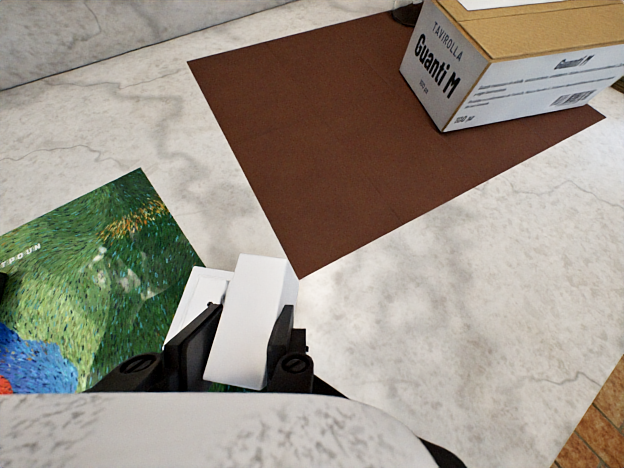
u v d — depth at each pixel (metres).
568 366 0.163
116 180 0.210
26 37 0.234
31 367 0.150
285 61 0.294
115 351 0.155
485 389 0.155
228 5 0.311
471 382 0.157
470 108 0.227
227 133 0.240
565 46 0.193
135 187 0.208
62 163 0.216
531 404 0.153
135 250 0.184
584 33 0.203
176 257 0.183
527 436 0.146
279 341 0.079
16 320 0.160
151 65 0.280
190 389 0.081
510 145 0.249
